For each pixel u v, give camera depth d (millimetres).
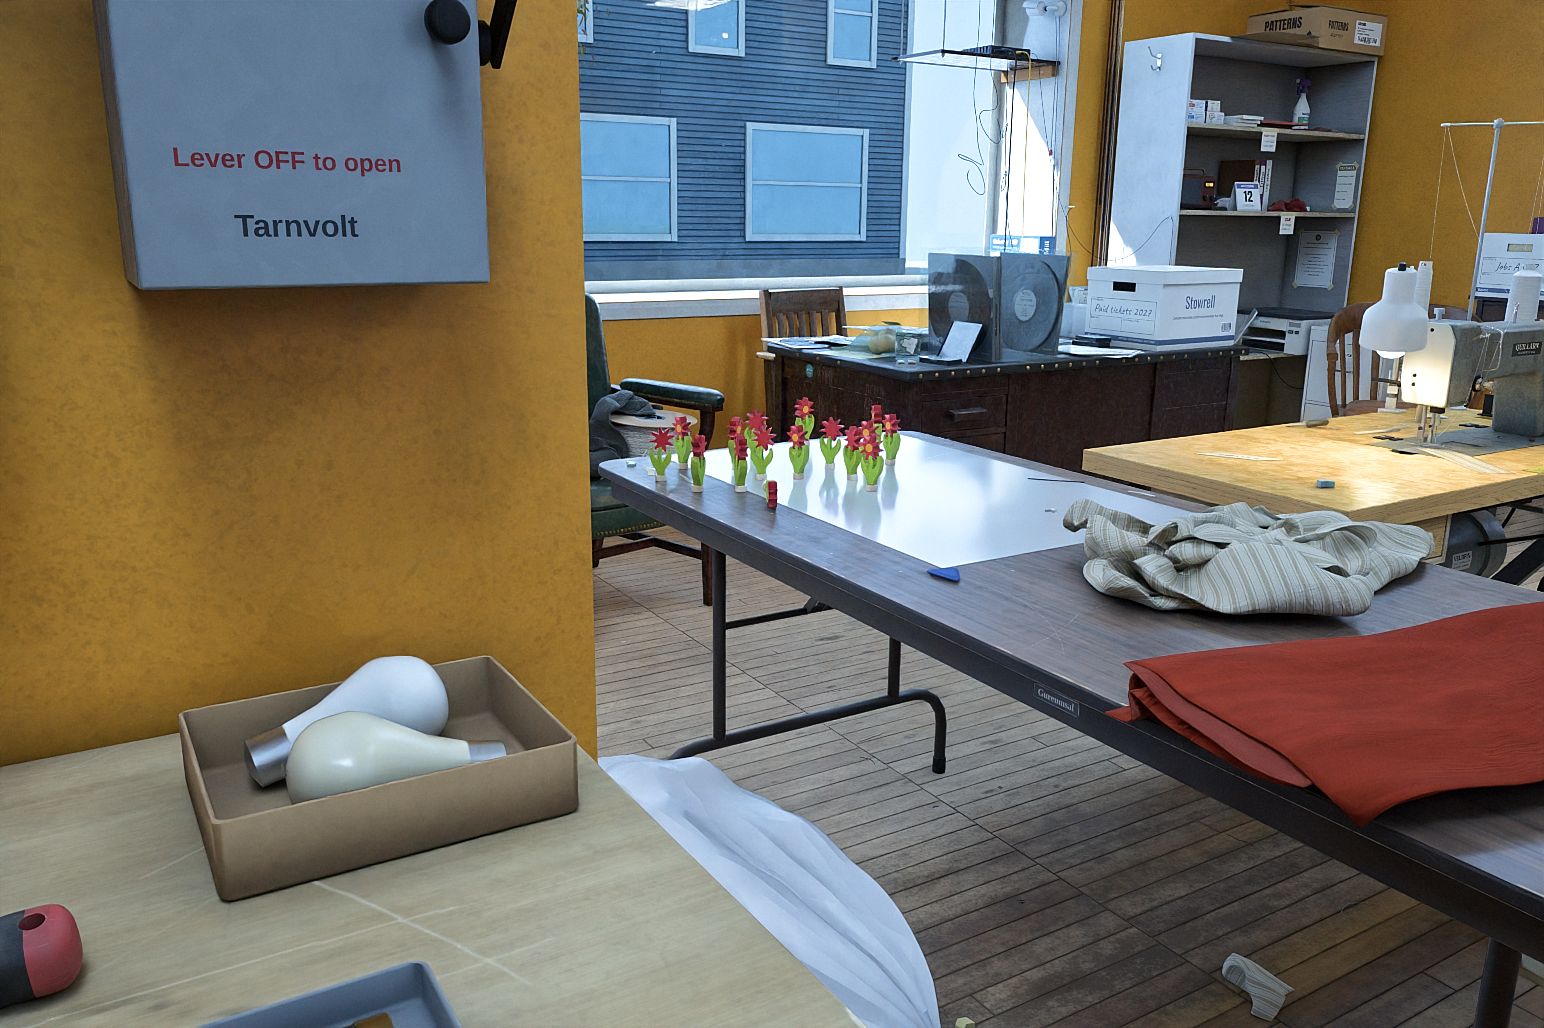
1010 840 2359
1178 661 1138
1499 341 2317
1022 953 1999
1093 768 2671
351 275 612
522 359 771
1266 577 1391
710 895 539
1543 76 5163
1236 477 2084
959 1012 1849
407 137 612
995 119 5844
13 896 531
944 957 1985
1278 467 2172
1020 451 3796
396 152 611
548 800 600
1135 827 2416
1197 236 5879
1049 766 2678
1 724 659
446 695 661
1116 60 5590
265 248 589
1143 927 2076
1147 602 1435
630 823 601
